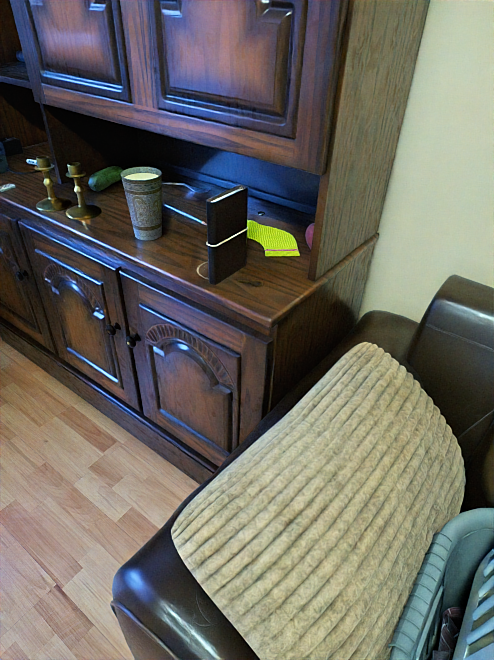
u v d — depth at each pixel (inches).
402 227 42.79
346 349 40.84
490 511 30.17
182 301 38.05
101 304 46.44
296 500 23.87
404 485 26.69
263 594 21.75
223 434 43.88
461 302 36.07
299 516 23.52
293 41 26.72
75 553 46.19
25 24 40.92
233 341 36.19
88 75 38.82
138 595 24.02
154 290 39.66
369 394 30.27
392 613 24.47
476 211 38.15
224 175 51.70
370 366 32.66
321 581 22.15
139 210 38.84
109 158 55.35
